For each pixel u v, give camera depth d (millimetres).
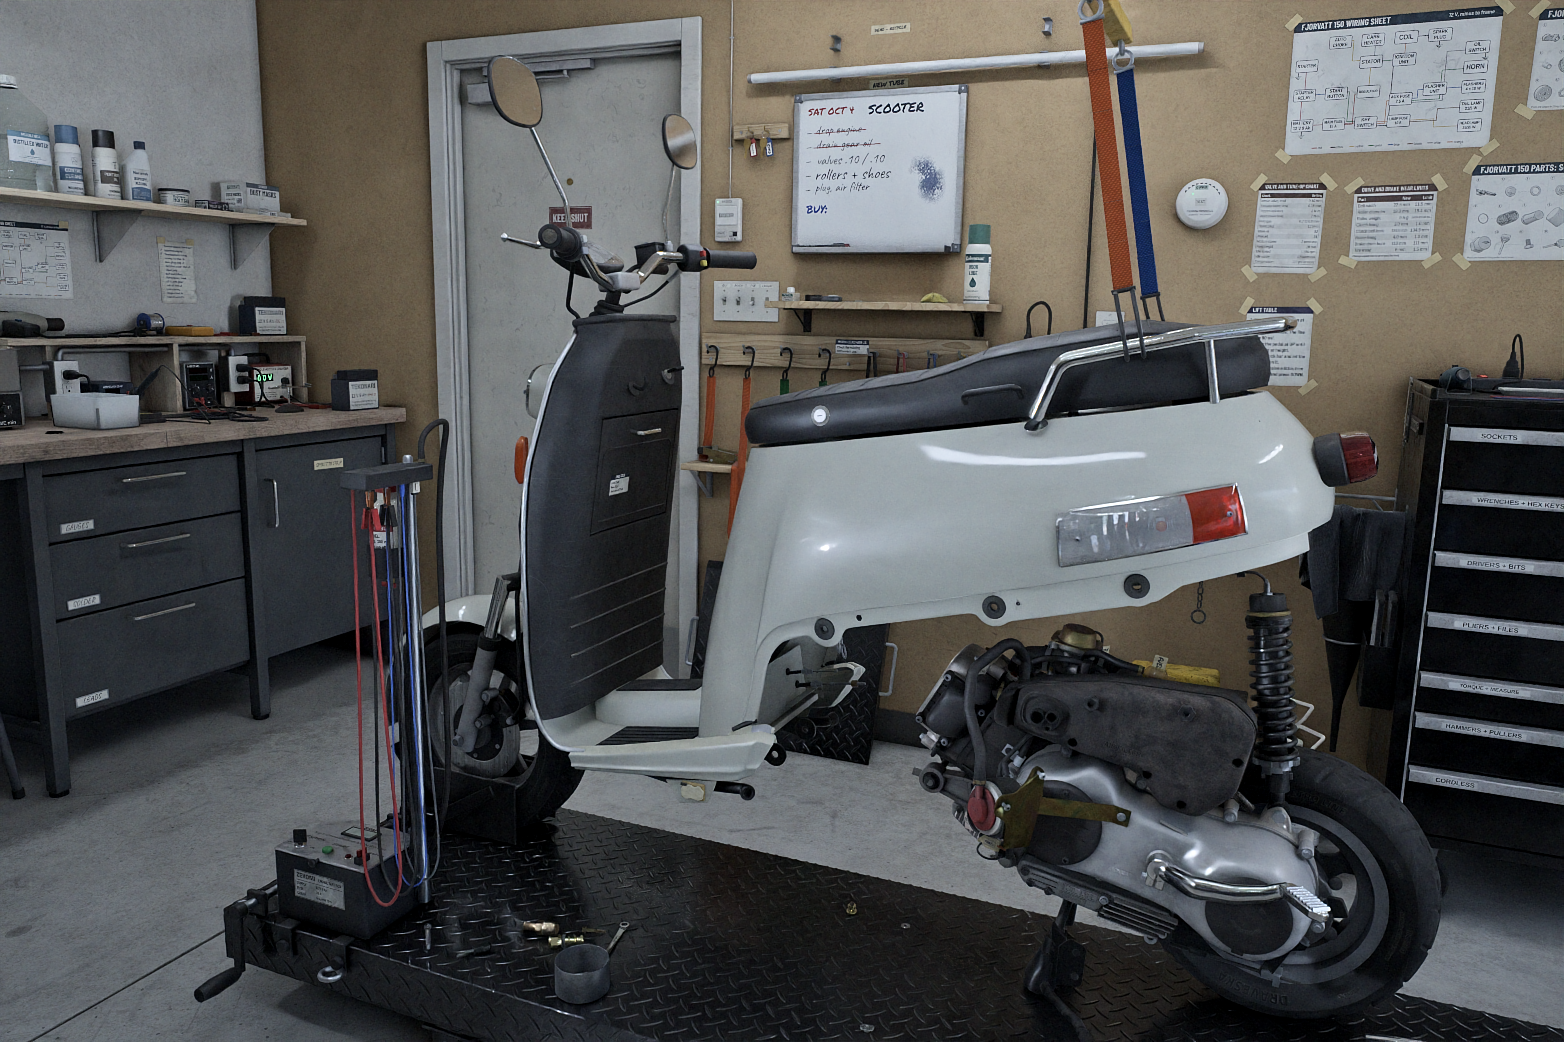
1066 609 1607
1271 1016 1752
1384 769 2433
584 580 2006
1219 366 1568
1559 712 2253
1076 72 2883
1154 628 3013
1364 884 1670
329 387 4030
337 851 1944
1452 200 2602
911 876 2561
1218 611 2942
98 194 3309
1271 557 1552
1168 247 2858
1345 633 2673
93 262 3454
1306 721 2896
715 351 3385
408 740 2339
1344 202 2689
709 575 3466
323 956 1919
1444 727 2311
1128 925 1697
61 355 3202
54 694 2845
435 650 2274
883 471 1706
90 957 2182
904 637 3300
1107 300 2936
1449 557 2262
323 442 3618
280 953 1952
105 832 2698
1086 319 2950
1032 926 1998
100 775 3023
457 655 2263
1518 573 2245
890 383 1734
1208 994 1806
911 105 3050
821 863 2614
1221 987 1740
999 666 1869
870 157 3116
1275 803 1637
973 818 1627
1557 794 2249
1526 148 2532
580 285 3617
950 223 3056
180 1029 1971
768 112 3226
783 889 2110
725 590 1913
